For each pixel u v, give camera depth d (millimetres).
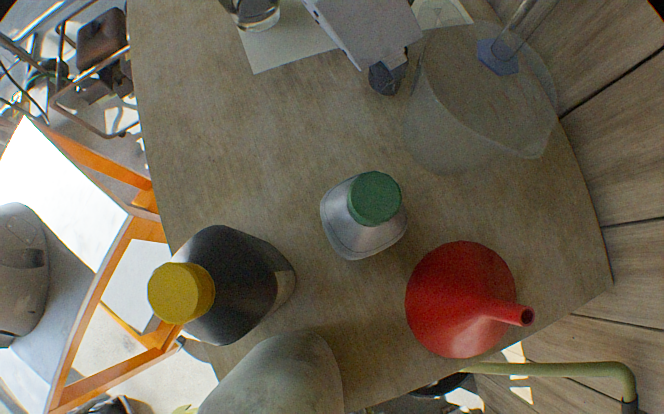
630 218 310
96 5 1304
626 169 292
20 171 450
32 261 424
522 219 374
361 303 370
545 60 349
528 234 373
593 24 236
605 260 372
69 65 1289
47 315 440
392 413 1231
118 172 840
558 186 375
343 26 222
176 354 1239
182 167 376
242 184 375
